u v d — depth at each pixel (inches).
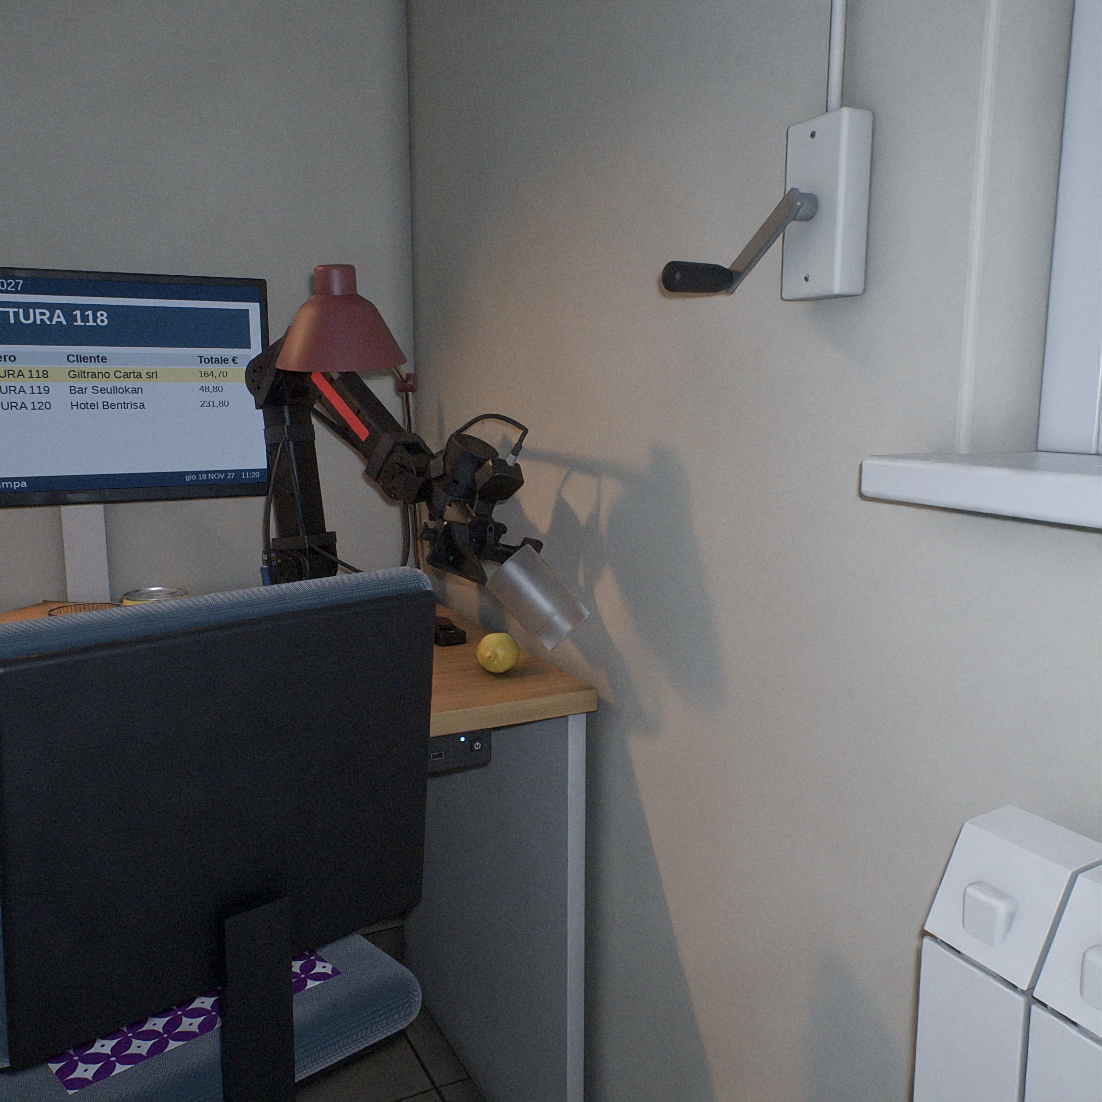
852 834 35.24
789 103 35.43
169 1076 38.15
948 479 26.95
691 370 41.70
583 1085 53.55
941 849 31.75
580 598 51.71
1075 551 26.93
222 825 34.23
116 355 57.63
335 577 36.81
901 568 32.35
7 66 58.36
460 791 63.99
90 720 30.44
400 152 68.67
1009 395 30.45
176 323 58.74
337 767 36.86
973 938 25.00
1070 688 27.36
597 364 48.48
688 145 40.80
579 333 49.82
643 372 44.94
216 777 33.68
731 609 40.45
